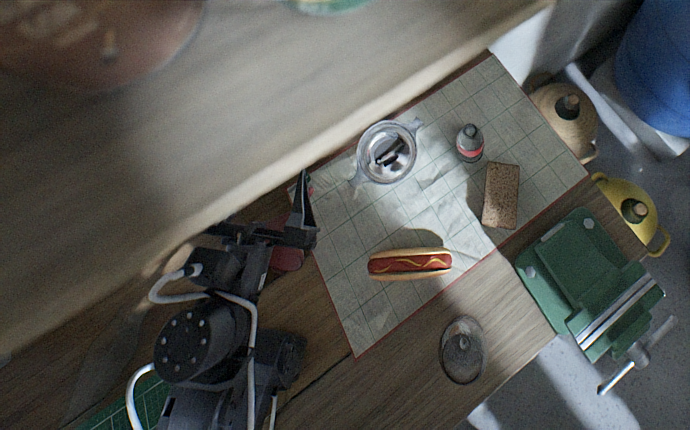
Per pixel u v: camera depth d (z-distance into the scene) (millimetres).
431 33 233
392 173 802
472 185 792
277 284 729
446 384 645
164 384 664
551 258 663
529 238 742
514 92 883
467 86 897
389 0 247
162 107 220
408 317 692
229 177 199
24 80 234
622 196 1304
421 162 820
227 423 452
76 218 194
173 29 225
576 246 669
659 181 1546
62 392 669
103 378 675
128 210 194
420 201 783
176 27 227
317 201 795
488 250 735
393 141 836
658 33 1156
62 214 195
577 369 1284
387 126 832
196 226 198
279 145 206
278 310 709
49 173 205
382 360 665
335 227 769
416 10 242
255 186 203
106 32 194
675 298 1360
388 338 680
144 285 740
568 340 1322
